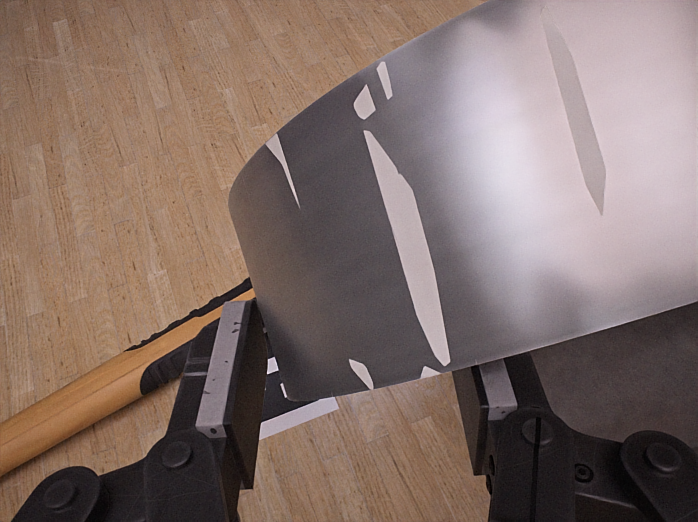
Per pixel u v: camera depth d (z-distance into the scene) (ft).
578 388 0.973
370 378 0.292
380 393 1.115
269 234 0.342
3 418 1.108
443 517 0.992
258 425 0.419
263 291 0.376
